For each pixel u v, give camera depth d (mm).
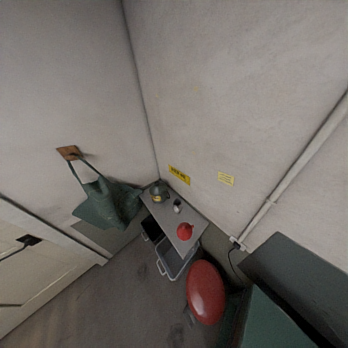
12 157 440
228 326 663
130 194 943
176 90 466
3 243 559
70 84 477
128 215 939
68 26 419
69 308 812
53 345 685
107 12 475
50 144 502
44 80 426
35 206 545
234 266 734
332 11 163
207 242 919
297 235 338
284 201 325
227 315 699
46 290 799
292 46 202
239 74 279
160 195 840
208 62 323
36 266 705
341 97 186
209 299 668
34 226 561
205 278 750
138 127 778
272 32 213
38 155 488
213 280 744
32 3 355
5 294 644
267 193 354
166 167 913
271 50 223
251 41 239
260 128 294
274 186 329
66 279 882
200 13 288
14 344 689
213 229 739
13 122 412
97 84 539
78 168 613
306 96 214
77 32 439
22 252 617
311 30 182
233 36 258
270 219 385
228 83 307
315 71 195
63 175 578
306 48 192
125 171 837
